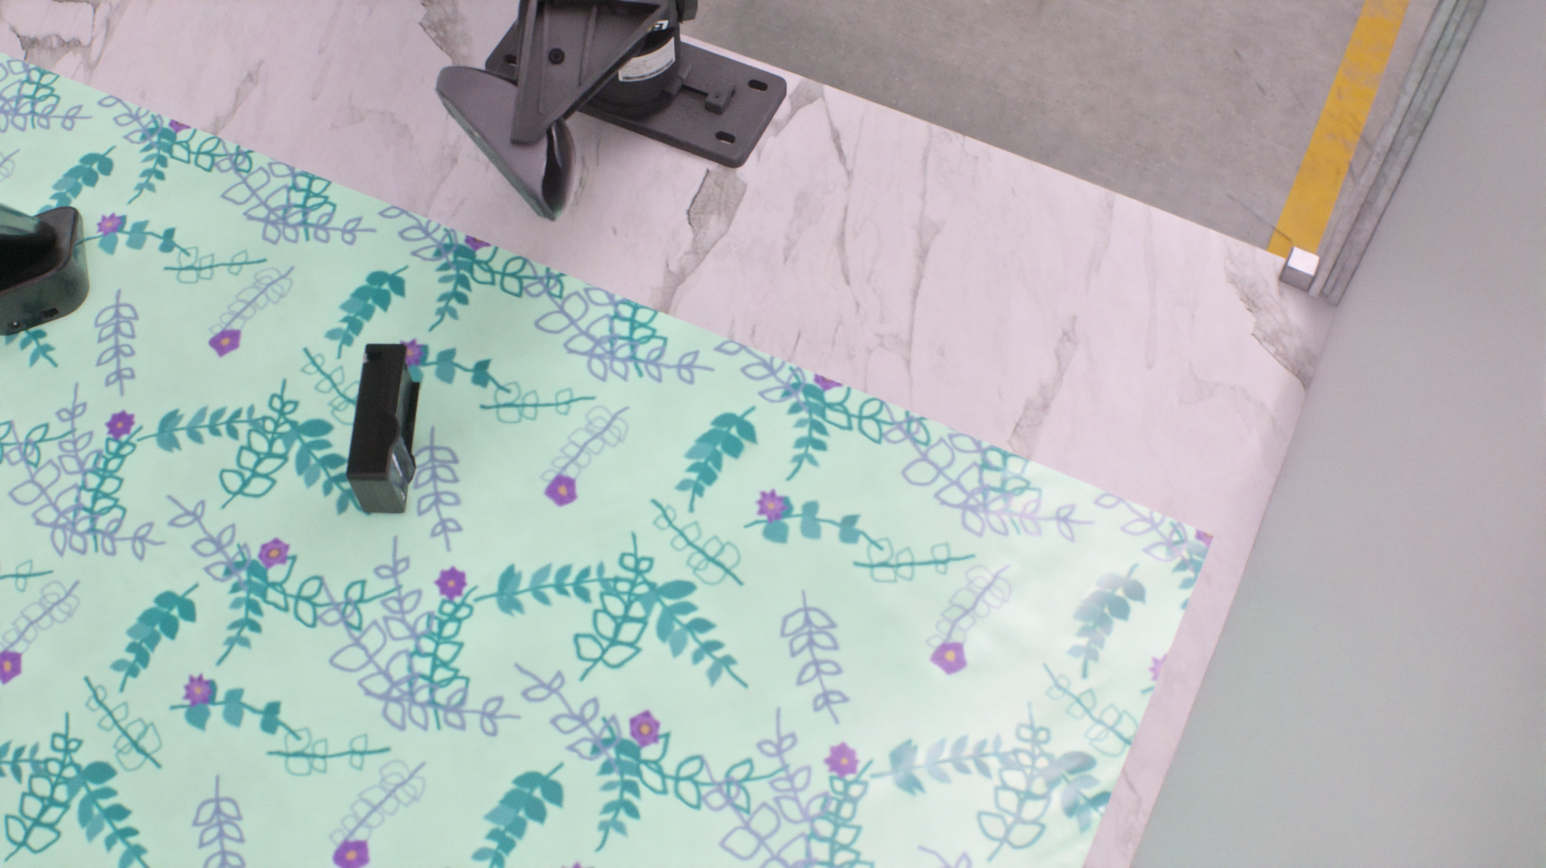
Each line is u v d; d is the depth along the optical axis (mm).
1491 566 330
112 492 970
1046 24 2305
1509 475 347
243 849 872
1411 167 871
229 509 964
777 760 898
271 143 1088
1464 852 263
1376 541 499
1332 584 558
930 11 2314
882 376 1007
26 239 962
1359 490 586
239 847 873
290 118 1097
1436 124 816
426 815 883
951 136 1089
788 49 2281
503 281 1036
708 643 929
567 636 930
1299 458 880
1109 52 2283
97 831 875
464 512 965
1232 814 565
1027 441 987
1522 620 288
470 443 985
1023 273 1040
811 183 1071
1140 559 952
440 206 1063
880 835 880
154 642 926
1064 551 954
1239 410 997
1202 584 946
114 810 881
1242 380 1006
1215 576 948
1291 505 819
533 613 937
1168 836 742
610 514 964
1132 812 886
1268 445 986
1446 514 402
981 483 974
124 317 1025
